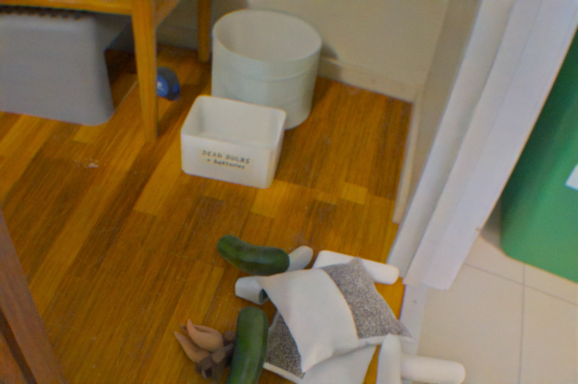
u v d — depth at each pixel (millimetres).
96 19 1013
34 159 1111
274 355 861
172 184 1075
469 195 782
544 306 959
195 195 1062
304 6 1125
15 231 1020
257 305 947
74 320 931
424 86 1176
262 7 1161
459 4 814
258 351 827
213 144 1007
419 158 963
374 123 1179
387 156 1128
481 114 654
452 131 706
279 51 1191
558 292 976
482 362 903
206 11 1154
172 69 1259
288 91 1071
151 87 1011
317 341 790
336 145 1138
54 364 588
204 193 1064
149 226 1025
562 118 747
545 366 900
